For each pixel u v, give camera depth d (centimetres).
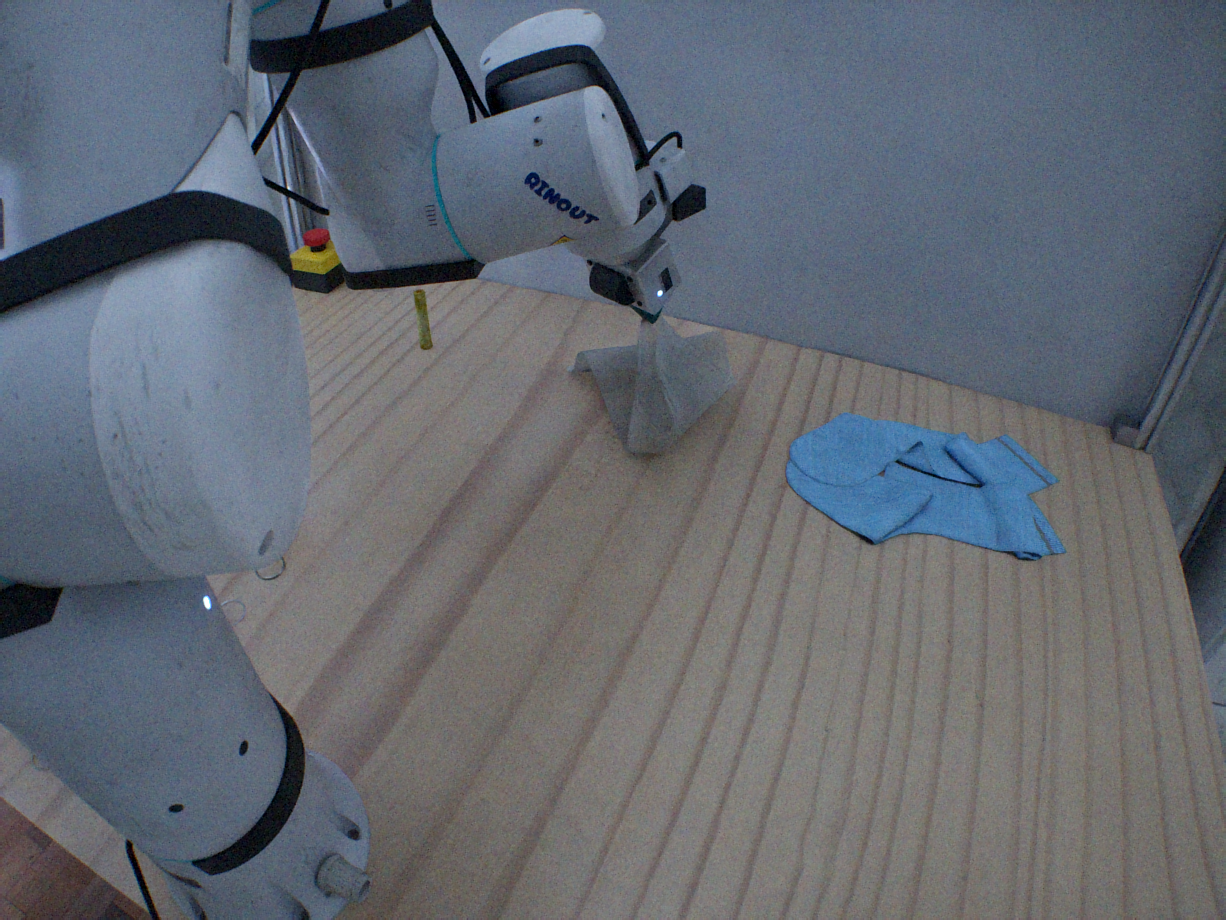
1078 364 81.6
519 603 62.8
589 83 49.2
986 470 74.8
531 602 63.0
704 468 76.5
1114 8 56.7
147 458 17.3
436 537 68.3
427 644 59.3
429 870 45.1
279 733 37.2
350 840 44.4
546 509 71.5
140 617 26.5
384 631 60.0
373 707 54.5
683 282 96.4
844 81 72.8
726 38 74.4
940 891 43.6
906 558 67.5
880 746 52.8
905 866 45.3
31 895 107.4
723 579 65.4
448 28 84.1
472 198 46.4
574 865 45.9
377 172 44.8
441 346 93.0
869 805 49.1
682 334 96.4
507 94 49.7
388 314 99.2
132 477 17.4
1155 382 77.4
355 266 50.2
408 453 77.2
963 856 45.5
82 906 107.3
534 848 46.7
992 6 61.5
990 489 73.4
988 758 51.4
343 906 42.1
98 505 17.5
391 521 69.7
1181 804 46.4
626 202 46.9
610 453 77.9
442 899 43.6
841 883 44.7
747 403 85.3
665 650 59.6
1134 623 60.8
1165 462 98.7
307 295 103.7
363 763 50.8
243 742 32.6
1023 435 82.6
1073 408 85.2
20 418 16.3
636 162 56.4
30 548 18.0
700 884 45.0
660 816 48.8
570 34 47.6
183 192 17.6
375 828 47.1
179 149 19.1
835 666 58.4
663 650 59.6
